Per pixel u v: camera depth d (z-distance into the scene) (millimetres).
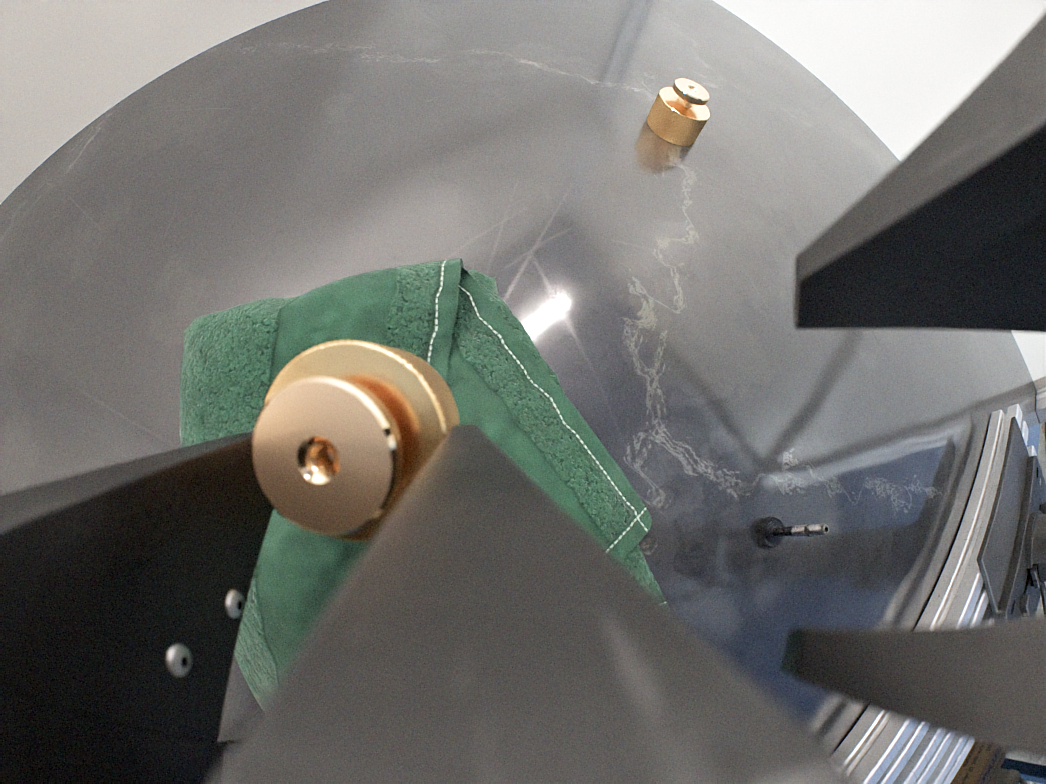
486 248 230
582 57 312
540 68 295
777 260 269
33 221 185
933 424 260
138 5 164
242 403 133
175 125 230
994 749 439
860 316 50
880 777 136
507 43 304
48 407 158
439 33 298
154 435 171
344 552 126
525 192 247
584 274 235
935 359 283
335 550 126
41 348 165
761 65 388
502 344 185
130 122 227
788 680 185
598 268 238
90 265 187
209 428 128
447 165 245
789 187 303
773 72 389
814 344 252
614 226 250
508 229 237
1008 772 390
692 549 200
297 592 116
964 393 283
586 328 225
